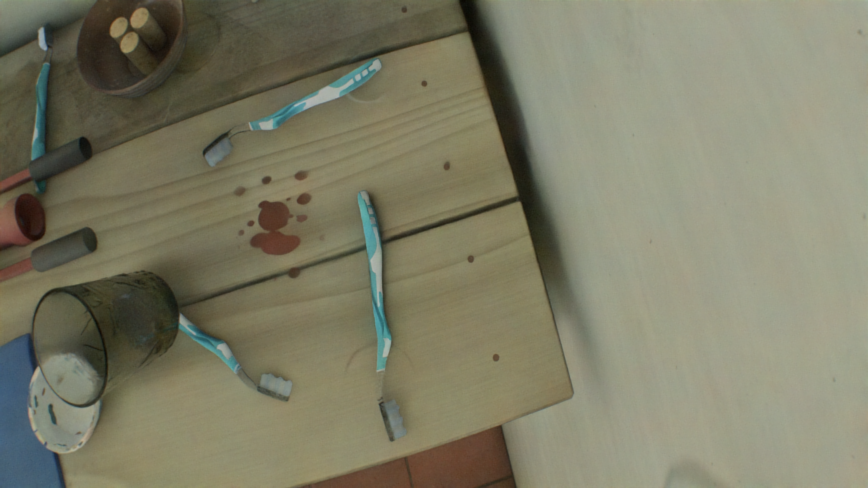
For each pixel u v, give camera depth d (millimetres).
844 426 146
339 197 433
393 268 419
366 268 419
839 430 149
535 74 403
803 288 160
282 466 384
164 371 400
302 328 408
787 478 182
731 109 181
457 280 416
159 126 453
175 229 428
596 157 325
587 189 353
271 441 388
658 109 236
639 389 331
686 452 276
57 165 413
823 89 133
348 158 440
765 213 174
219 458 385
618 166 296
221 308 412
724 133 189
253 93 460
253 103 453
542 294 413
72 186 438
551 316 409
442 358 402
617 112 280
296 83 457
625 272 319
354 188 434
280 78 458
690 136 214
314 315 411
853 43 117
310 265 430
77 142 411
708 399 242
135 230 428
